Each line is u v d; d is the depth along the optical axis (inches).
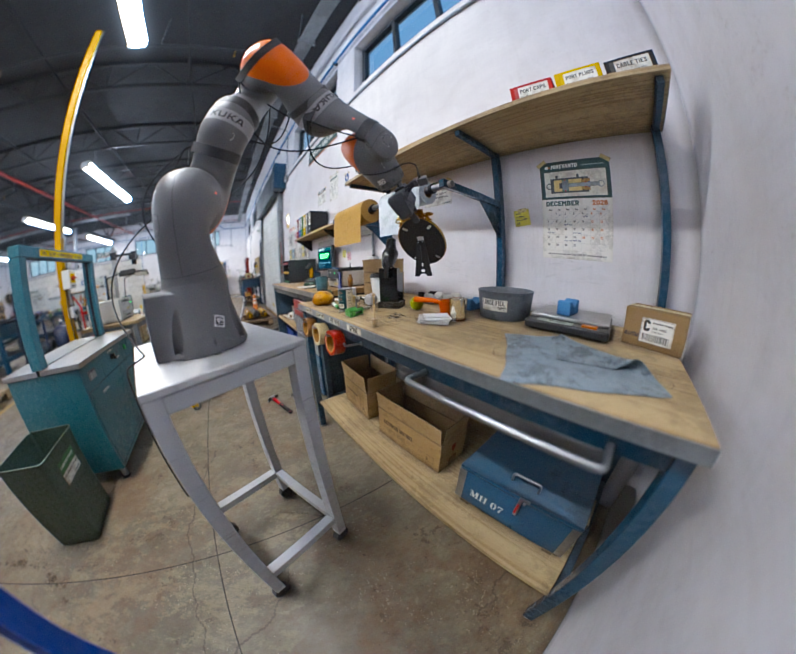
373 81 57.50
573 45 16.86
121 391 37.98
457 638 12.60
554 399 12.49
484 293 32.78
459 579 21.02
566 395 12.32
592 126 19.26
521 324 29.40
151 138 109.69
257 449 49.51
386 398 42.48
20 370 14.62
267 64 12.86
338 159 83.19
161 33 35.44
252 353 17.74
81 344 33.28
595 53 15.13
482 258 44.32
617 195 22.08
